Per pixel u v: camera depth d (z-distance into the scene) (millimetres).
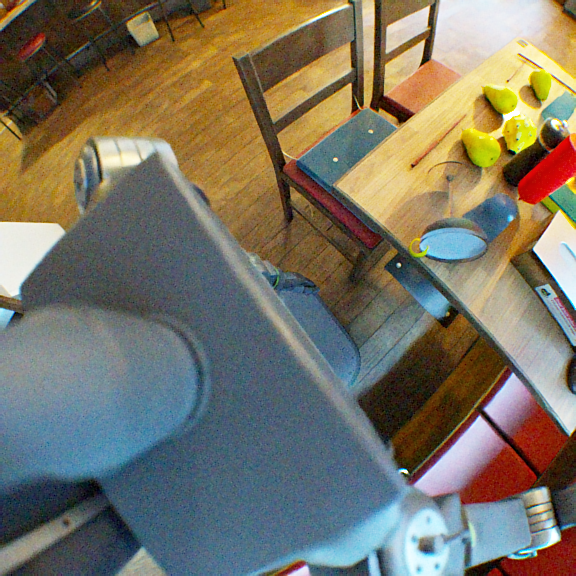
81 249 157
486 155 410
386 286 1130
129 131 1464
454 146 472
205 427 129
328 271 1167
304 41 503
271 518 117
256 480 122
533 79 454
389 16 553
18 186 1555
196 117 1412
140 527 121
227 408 130
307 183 764
